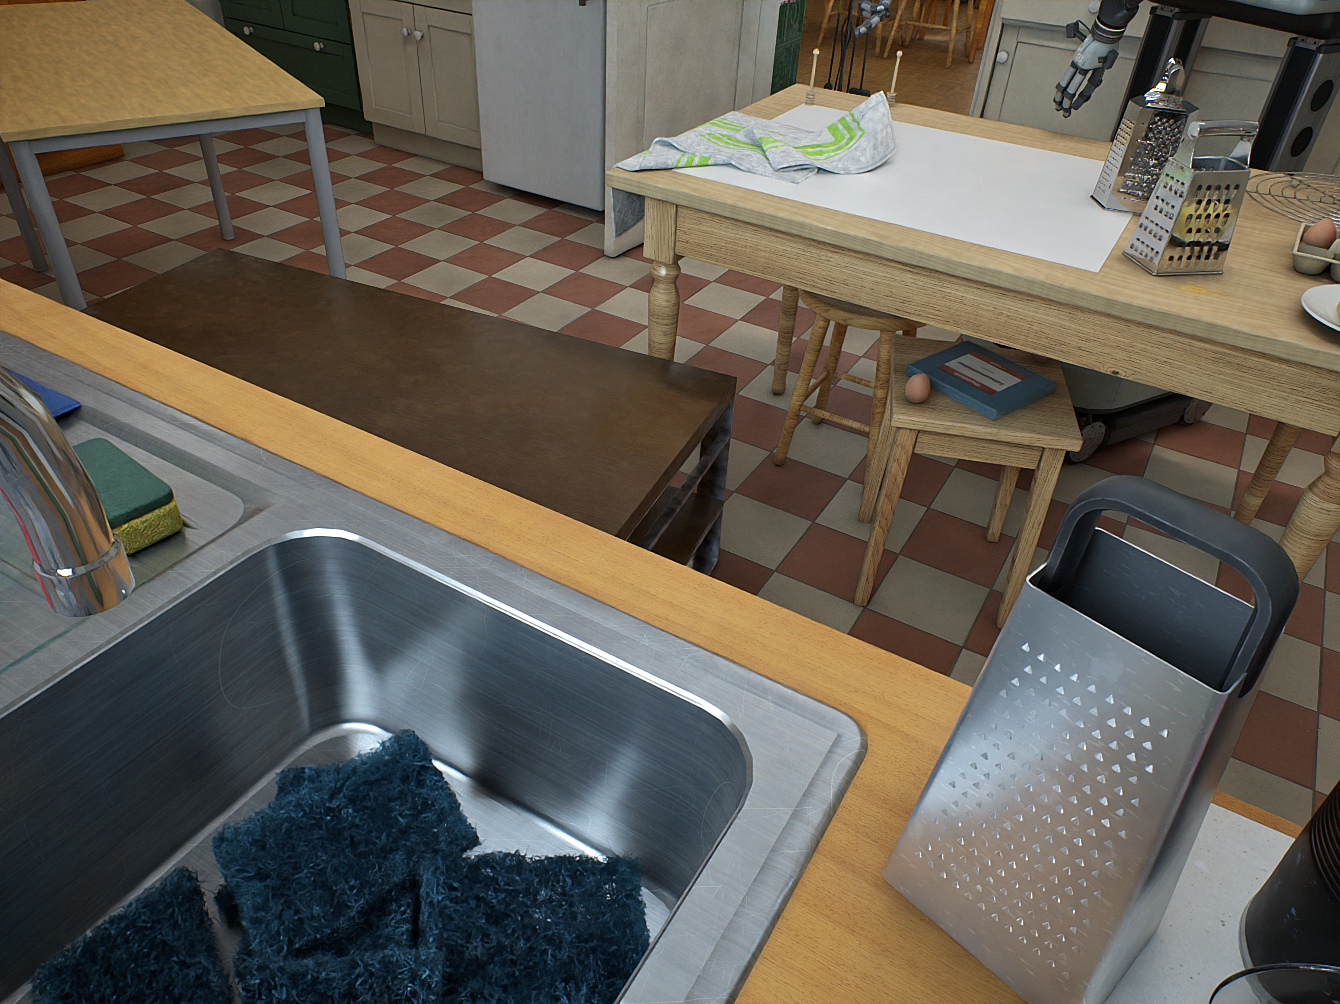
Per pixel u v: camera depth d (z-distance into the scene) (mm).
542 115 3430
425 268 3136
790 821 474
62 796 550
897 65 2073
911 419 1666
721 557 2039
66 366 783
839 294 1622
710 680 546
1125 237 1541
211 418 740
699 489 1936
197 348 1747
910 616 1921
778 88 4284
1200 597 354
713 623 587
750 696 538
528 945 544
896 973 419
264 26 4168
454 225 3442
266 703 666
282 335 1803
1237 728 352
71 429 726
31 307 870
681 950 420
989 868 402
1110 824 351
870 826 477
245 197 3555
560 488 1461
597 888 584
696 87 3299
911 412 1679
